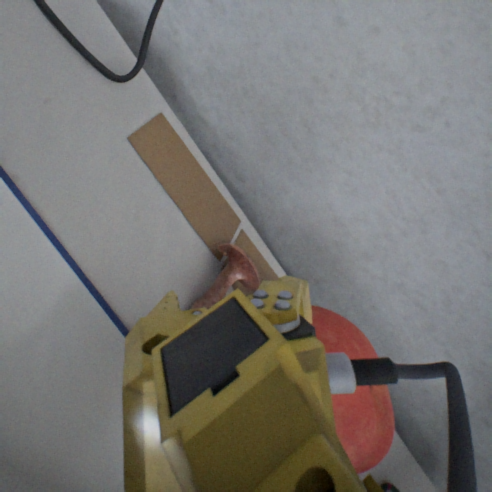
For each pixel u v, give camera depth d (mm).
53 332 158
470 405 308
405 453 292
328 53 256
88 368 161
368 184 279
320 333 200
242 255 223
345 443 169
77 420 149
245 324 83
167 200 241
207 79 320
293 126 294
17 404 138
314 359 105
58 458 139
